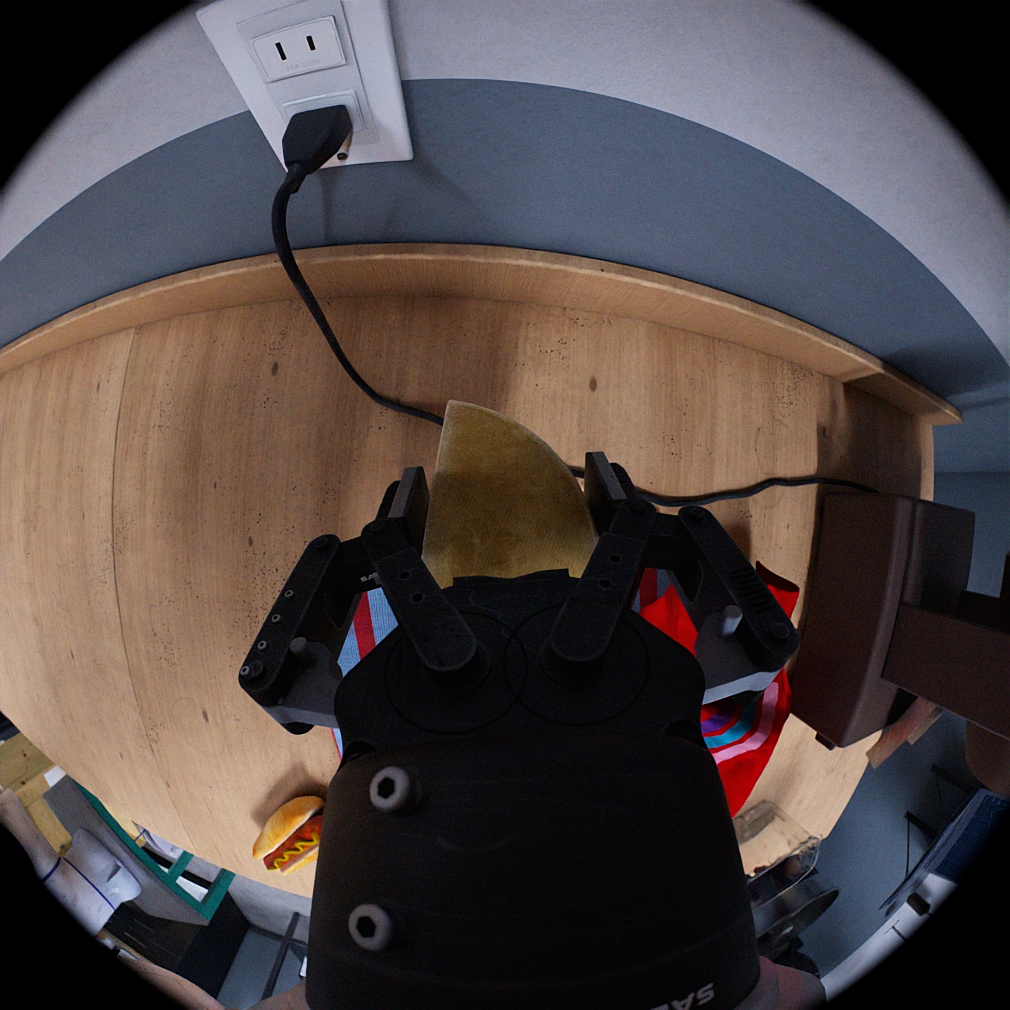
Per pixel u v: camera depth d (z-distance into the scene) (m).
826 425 0.305
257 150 0.115
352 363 0.279
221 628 0.281
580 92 0.096
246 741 0.286
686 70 0.070
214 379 0.271
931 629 0.166
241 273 0.215
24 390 0.244
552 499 0.143
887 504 0.216
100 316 0.214
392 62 0.076
